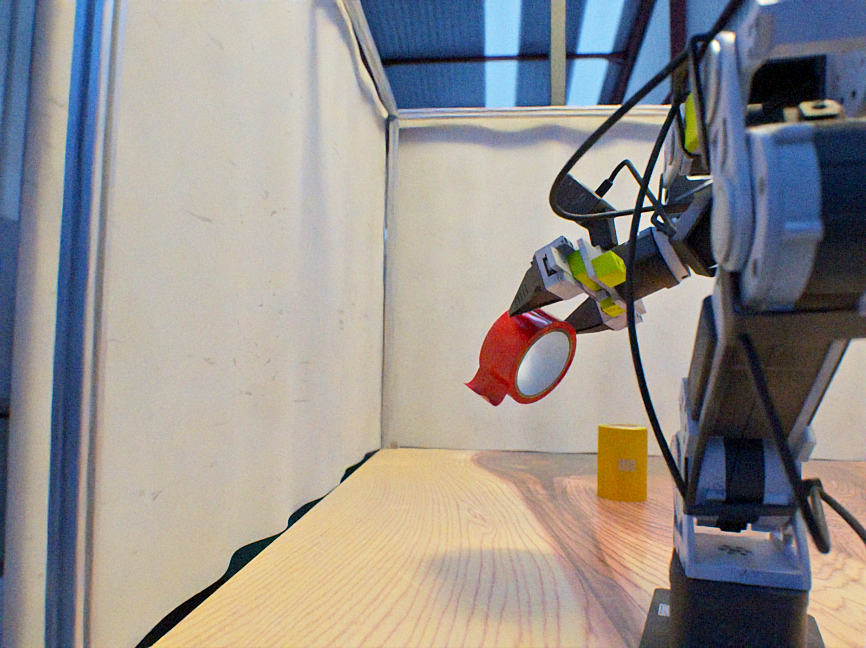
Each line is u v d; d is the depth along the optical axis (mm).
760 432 365
